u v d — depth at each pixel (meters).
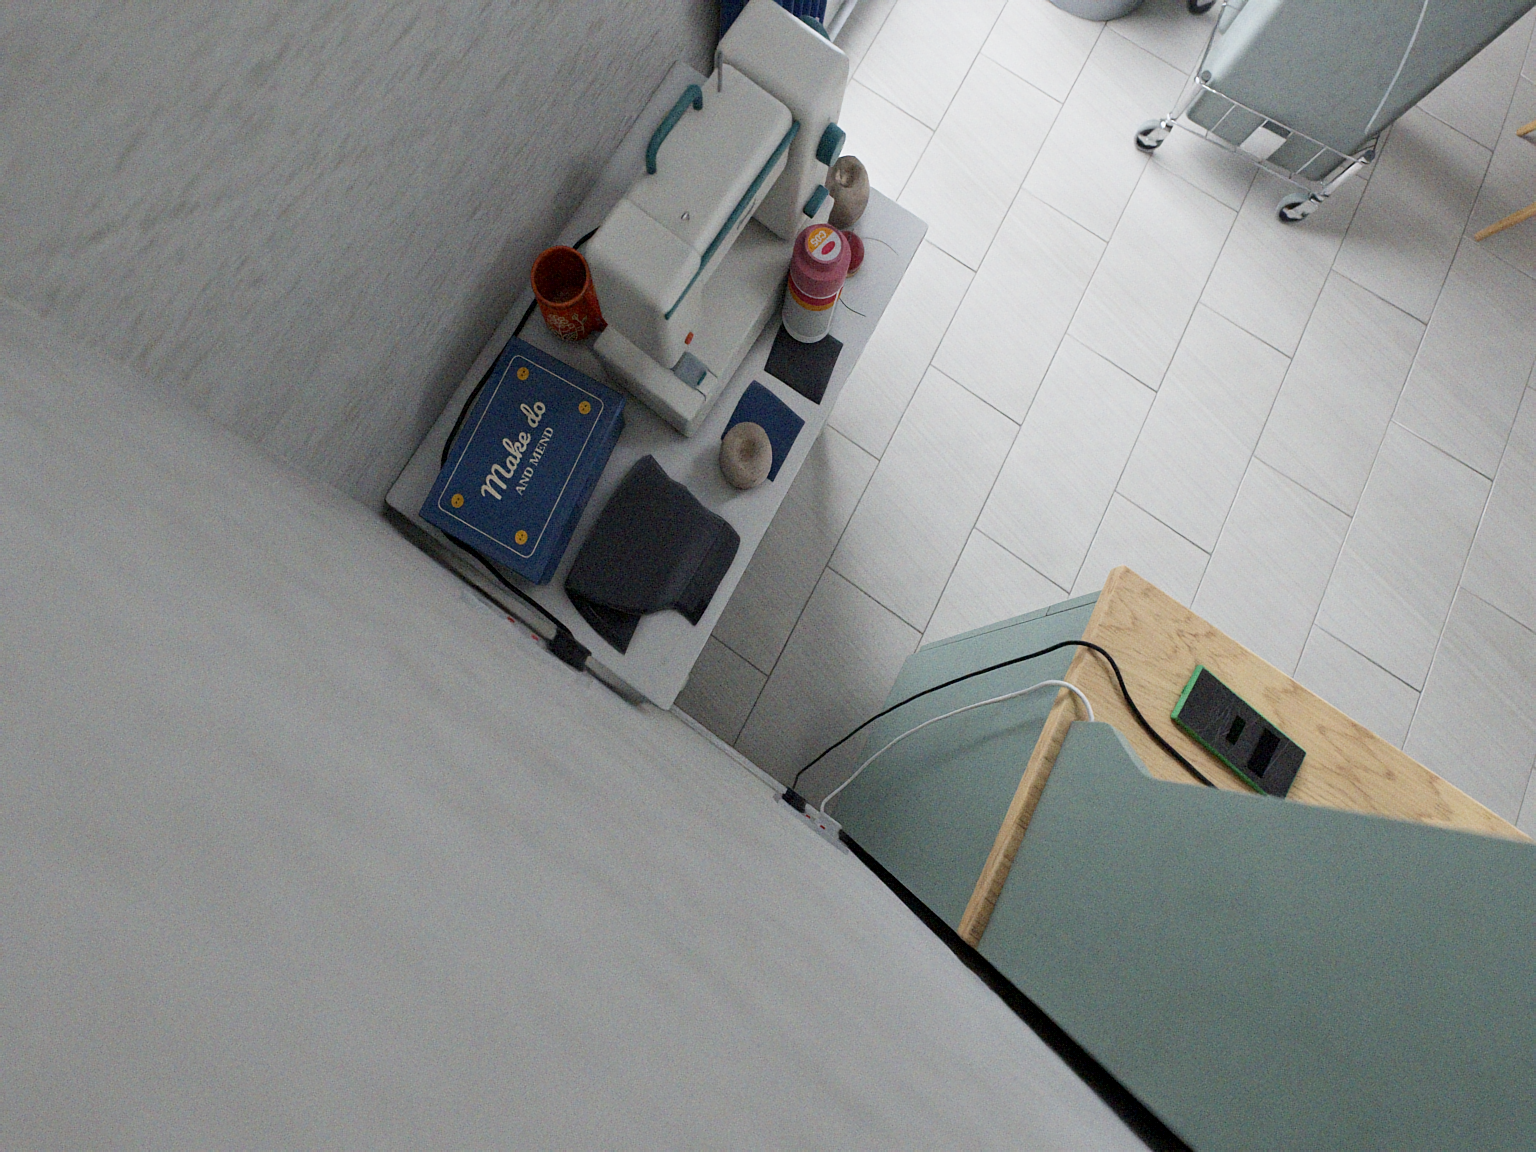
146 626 0.144
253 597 0.211
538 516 0.842
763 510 0.930
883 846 1.127
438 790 0.169
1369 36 1.501
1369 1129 0.324
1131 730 0.758
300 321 0.652
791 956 0.257
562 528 0.843
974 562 1.698
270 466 0.578
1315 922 0.392
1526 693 1.701
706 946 0.200
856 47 1.960
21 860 0.074
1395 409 1.826
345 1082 0.075
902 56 1.962
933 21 1.988
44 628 0.119
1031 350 1.811
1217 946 0.443
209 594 0.188
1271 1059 0.379
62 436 0.237
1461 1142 0.291
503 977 0.114
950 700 1.176
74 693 0.107
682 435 0.944
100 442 0.264
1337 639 1.706
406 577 0.513
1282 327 1.856
